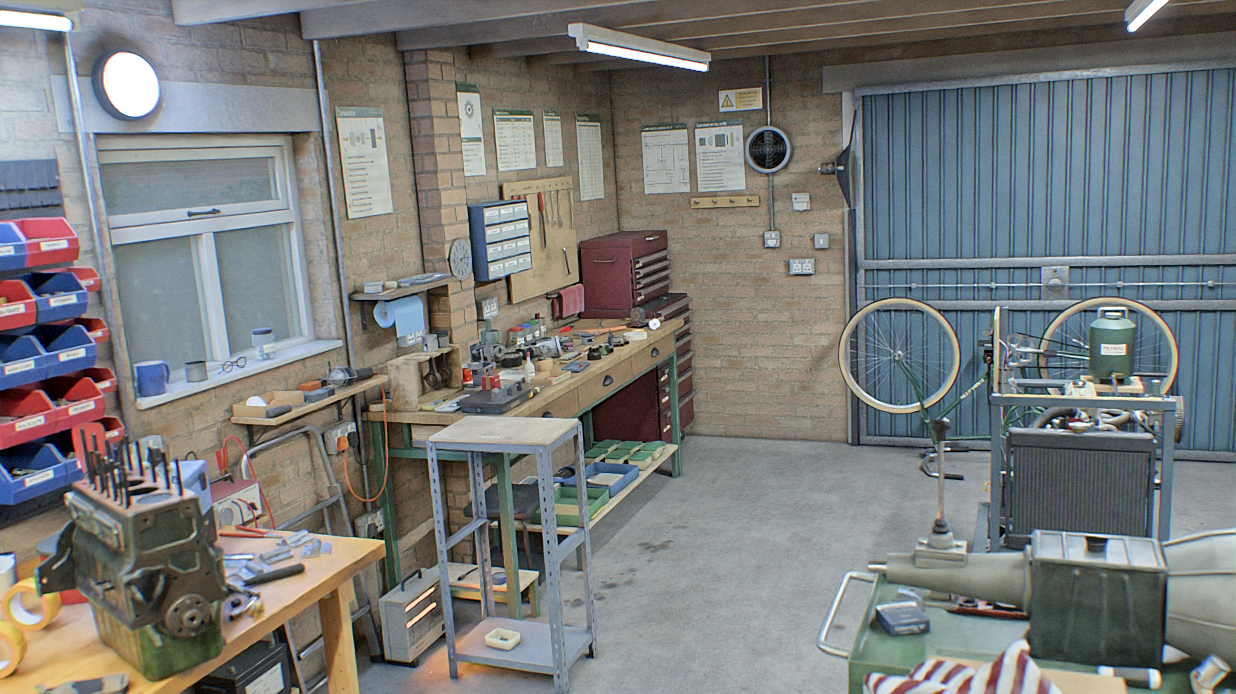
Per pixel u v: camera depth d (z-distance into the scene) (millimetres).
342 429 3830
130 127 2953
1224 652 1889
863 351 6055
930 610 2297
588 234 6059
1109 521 3310
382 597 3773
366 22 3536
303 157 3743
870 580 2423
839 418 6240
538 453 3373
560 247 5618
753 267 6242
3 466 2581
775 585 4304
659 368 5852
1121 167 5392
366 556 2583
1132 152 5359
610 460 5388
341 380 3638
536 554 4565
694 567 4538
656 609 4147
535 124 5382
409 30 4151
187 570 1986
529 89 5312
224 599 2262
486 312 4841
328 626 2604
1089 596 1995
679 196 6322
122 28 2923
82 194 2807
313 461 3740
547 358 4588
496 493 4403
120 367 2906
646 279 5874
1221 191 5249
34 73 2665
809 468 5810
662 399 5908
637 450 5600
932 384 5980
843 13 4100
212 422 3271
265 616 2246
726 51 5492
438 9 3427
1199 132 5231
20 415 2543
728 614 4064
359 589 3800
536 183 5331
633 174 6399
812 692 3453
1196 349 5428
